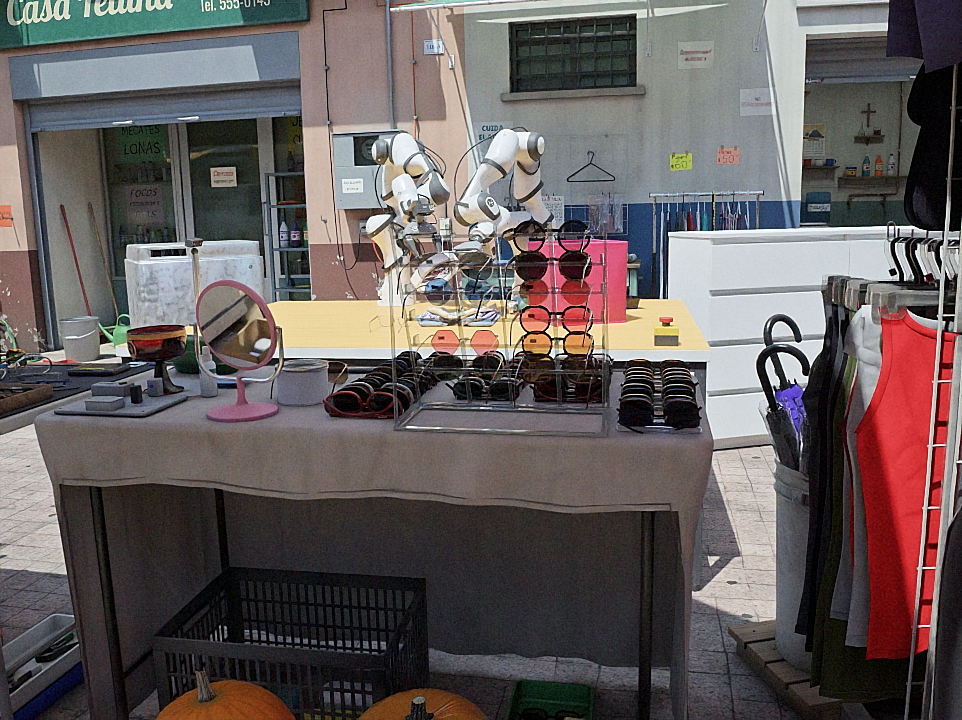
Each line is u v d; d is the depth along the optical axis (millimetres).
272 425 1440
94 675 1695
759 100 5573
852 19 5365
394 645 1658
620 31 5716
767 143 5612
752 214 5714
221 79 6340
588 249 2789
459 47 5928
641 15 5635
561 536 1938
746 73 5561
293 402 1583
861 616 1358
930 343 1243
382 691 1602
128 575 1799
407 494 1399
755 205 5700
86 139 7682
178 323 4854
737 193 5342
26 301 7062
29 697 1838
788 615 1864
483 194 3045
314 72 6181
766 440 3902
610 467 1318
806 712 1781
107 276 7820
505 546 1974
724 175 5708
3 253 7027
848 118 9083
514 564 1971
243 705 1423
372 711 1432
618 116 5785
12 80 6718
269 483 1452
